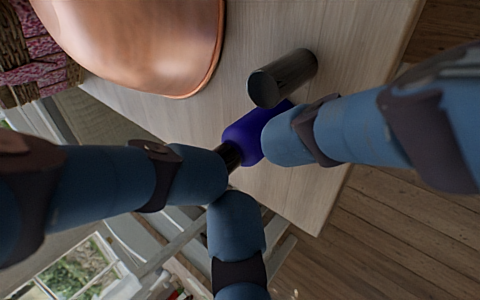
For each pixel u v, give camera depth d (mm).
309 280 1906
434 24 315
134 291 1610
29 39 292
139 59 188
